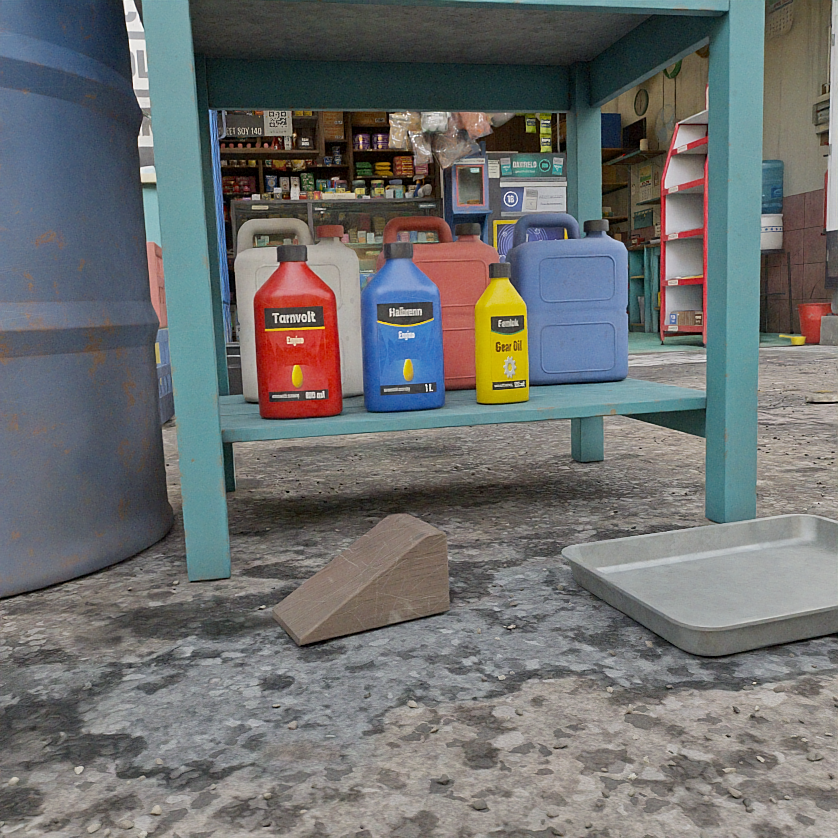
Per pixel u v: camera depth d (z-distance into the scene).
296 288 1.017
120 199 1.023
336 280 1.218
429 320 1.057
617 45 1.328
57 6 0.915
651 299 6.942
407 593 0.786
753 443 1.063
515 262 1.311
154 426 1.114
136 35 3.747
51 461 0.930
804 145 5.669
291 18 1.167
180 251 0.887
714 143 1.034
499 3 0.929
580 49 1.366
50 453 0.929
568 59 1.420
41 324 0.903
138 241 1.078
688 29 1.121
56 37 0.915
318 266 1.211
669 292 5.111
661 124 7.041
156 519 1.106
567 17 1.209
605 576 0.793
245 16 1.152
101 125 0.983
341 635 0.759
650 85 7.693
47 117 0.907
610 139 8.195
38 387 0.913
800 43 5.640
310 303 1.018
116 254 1.012
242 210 5.908
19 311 0.889
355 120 8.636
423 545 0.789
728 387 1.046
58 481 0.939
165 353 2.440
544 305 1.296
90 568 0.970
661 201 5.023
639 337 6.258
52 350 0.922
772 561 0.914
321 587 0.803
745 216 1.021
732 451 1.058
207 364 0.908
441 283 1.263
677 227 5.068
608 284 1.306
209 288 0.902
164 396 2.324
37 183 0.900
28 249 0.896
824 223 4.595
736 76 0.995
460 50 1.345
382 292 1.039
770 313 6.161
